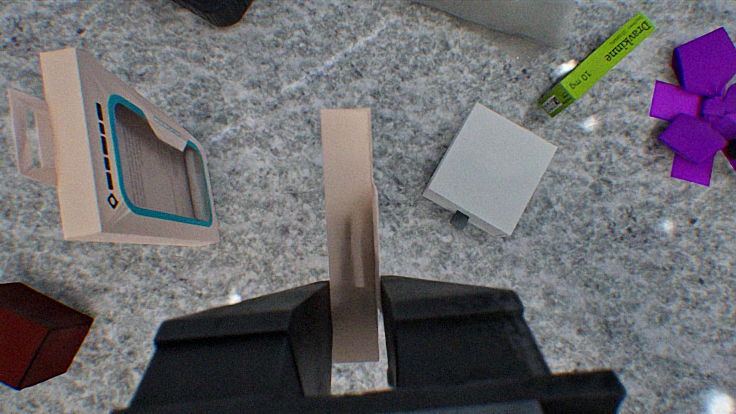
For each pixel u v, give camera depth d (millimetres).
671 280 373
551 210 377
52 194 368
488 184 340
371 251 154
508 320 76
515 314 77
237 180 373
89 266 362
